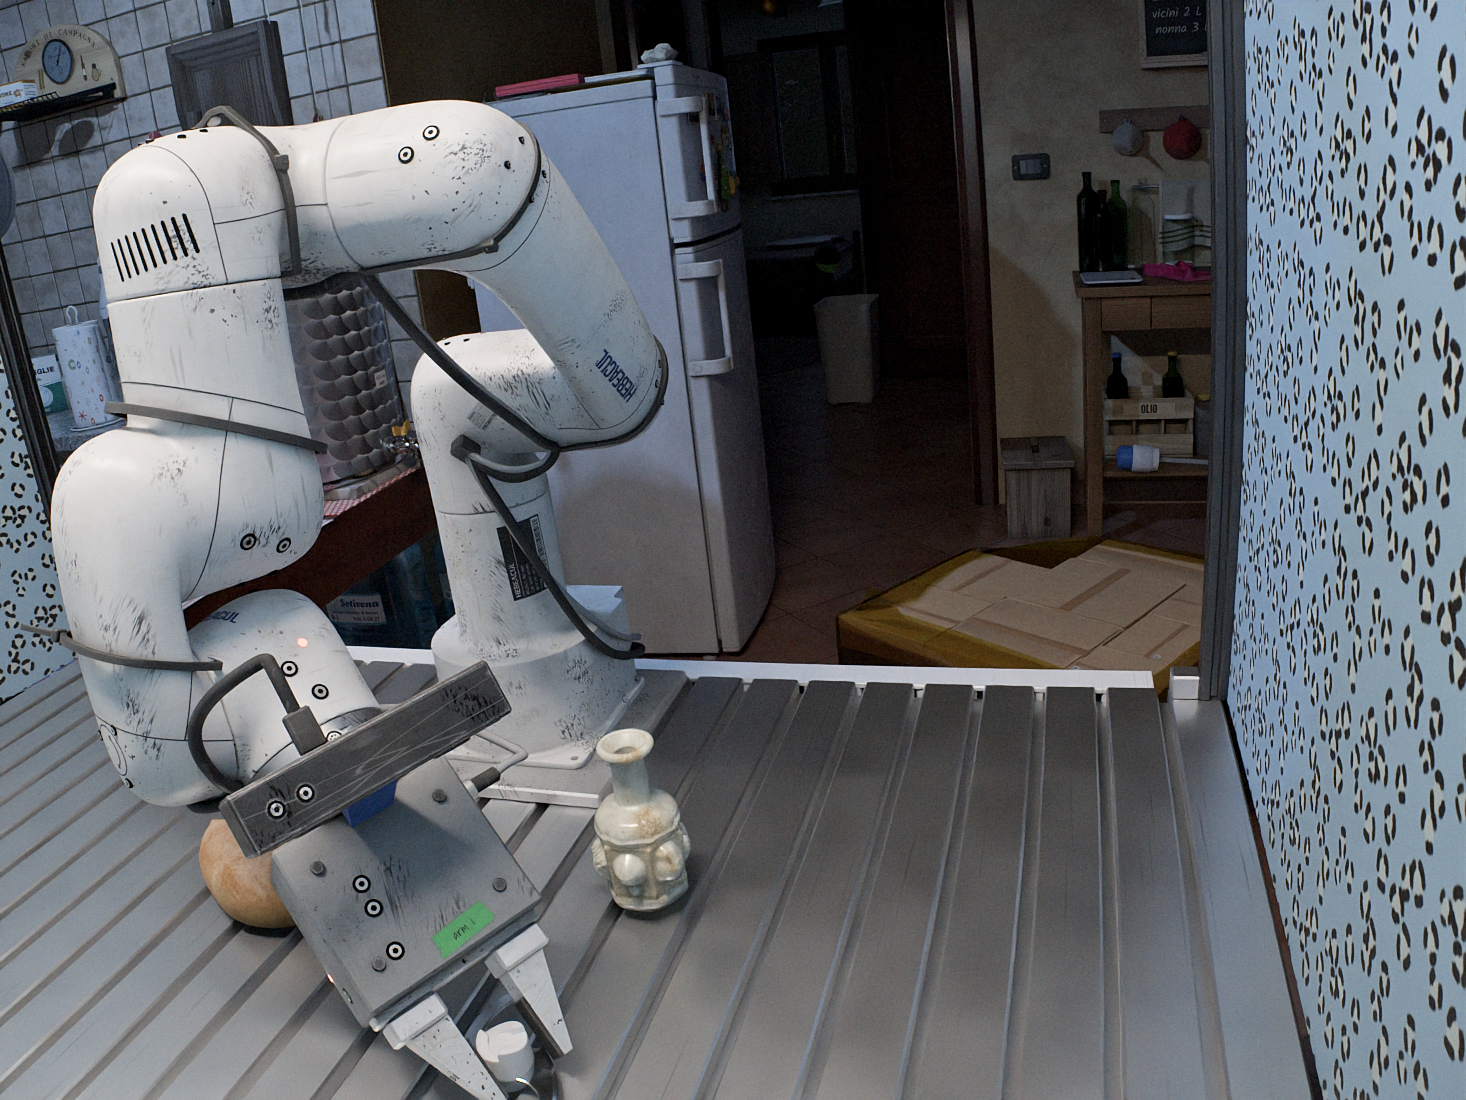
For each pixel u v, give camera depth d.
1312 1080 1.334
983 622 1.788
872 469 4.281
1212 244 0.630
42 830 0.707
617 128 2.361
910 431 4.769
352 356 1.777
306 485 0.475
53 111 2.564
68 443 2.217
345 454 1.793
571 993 0.538
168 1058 0.492
